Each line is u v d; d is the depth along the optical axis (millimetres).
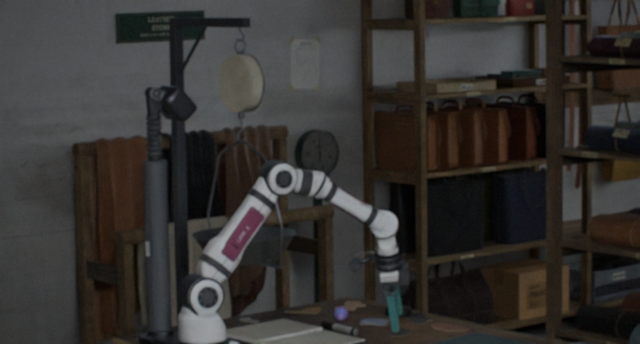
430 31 8040
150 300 3495
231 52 7291
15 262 6684
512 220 7994
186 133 6951
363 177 7836
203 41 7190
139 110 7010
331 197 3536
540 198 8111
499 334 4280
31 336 6759
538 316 8172
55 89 6738
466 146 7774
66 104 6777
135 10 6953
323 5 7600
